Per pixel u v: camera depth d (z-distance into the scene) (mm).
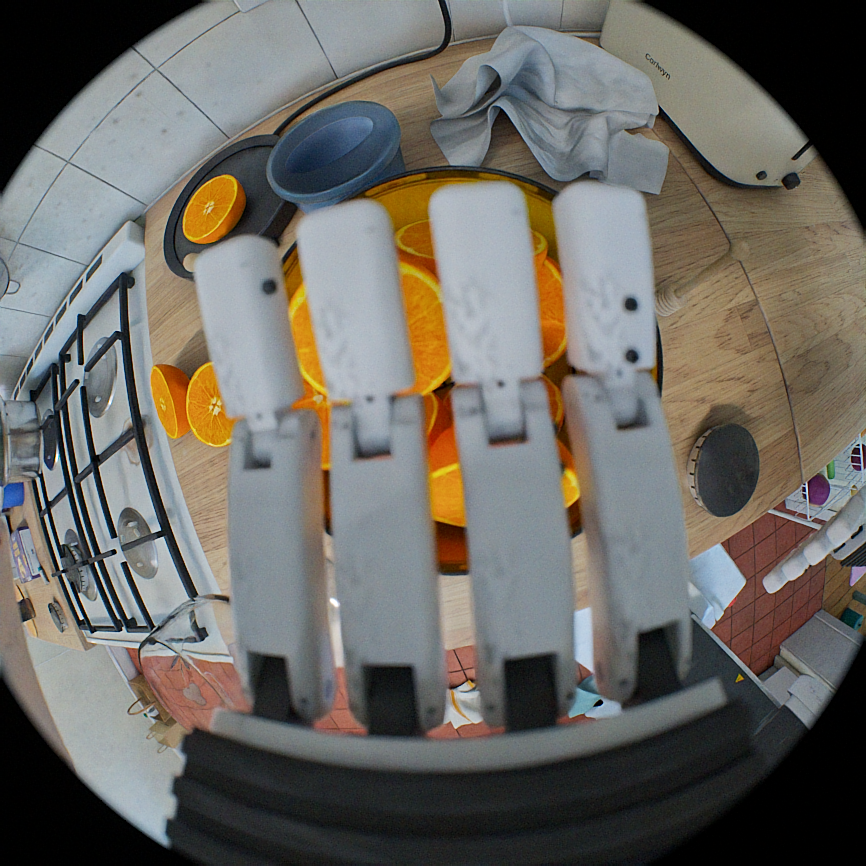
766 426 201
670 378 218
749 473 187
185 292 288
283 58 193
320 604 51
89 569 374
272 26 146
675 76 135
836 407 178
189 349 287
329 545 267
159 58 117
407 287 116
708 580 674
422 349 136
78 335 314
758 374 201
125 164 216
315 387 148
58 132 110
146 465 304
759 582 946
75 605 409
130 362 312
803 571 93
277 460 52
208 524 290
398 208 167
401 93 242
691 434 216
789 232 178
